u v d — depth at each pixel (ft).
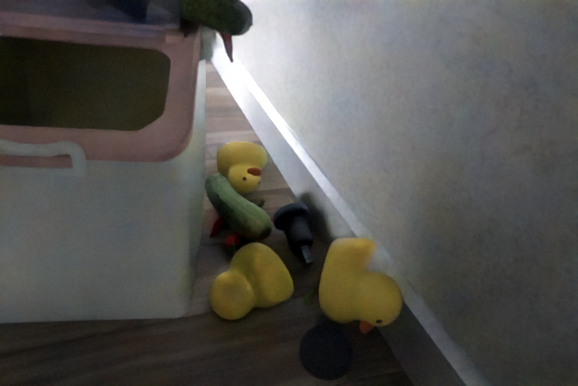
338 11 2.076
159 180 1.498
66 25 1.632
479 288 1.389
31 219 1.547
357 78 1.960
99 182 1.484
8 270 1.665
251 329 1.850
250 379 1.667
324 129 2.324
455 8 1.383
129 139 1.411
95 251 1.642
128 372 1.663
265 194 2.689
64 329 1.803
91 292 1.754
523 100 1.184
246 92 3.537
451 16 1.401
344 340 1.626
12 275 1.679
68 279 1.708
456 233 1.457
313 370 1.671
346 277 1.646
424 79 1.539
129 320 1.852
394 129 1.727
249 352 1.760
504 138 1.248
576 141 1.065
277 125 2.909
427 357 1.601
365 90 1.905
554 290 1.155
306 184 2.513
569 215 1.097
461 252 1.445
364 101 1.920
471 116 1.352
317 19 2.294
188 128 1.462
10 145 1.328
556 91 1.100
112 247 1.637
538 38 1.134
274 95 3.033
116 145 1.395
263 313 1.923
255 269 1.749
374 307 1.620
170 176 1.510
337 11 2.085
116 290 1.757
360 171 2.004
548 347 1.192
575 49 1.053
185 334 1.810
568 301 1.125
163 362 1.703
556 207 1.125
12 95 2.106
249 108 3.497
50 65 2.292
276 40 2.898
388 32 1.716
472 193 1.375
